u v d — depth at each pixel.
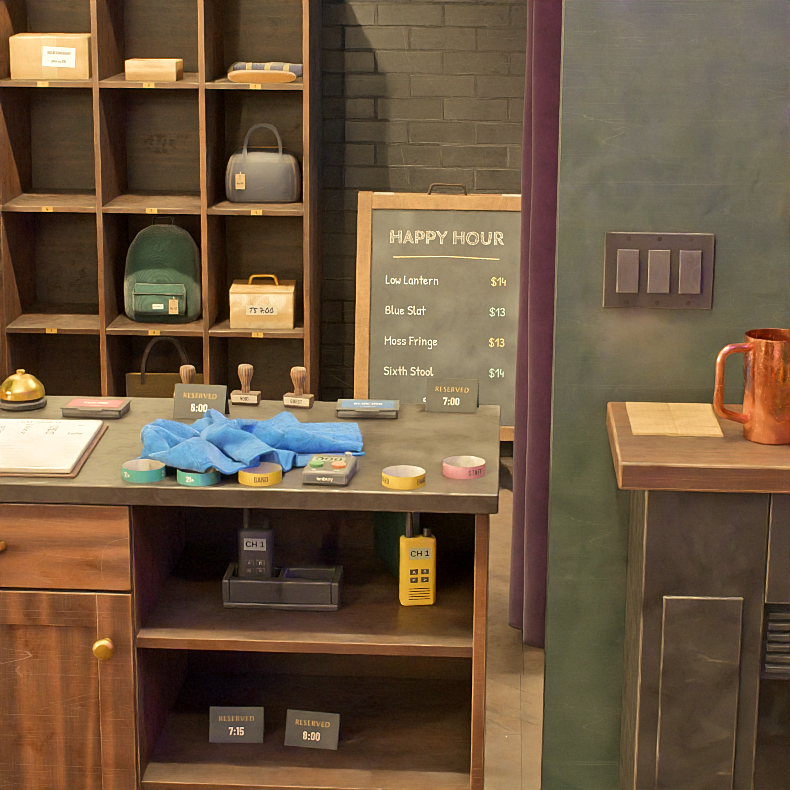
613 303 2.865
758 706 2.967
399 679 3.473
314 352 6.153
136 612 2.988
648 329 2.877
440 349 6.000
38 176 6.332
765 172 2.812
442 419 3.299
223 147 6.234
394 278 6.005
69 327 6.039
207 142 5.898
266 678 3.472
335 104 6.233
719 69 2.780
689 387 2.894
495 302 5.989
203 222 5.921
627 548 2.960
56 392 6.505
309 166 5.871
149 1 6.176
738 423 2.773
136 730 3.018
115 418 3.288
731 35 2.768
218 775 3.075
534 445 4.564
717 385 2.644
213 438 2.977
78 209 5.936
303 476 2.904
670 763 2.701
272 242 6.339
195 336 6.430
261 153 6.018
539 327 4.486
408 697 3.392
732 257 2.844
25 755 3.032
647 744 2.705
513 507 4.743
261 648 2.986
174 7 6.176
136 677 3.005
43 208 5.941
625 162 2.820
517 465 4.704
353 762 3.127
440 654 2.971
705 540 2.629
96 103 5.852
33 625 2.979
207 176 5.912
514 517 4.743
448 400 3.349
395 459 3.051
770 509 2.615
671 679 2.672
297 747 3.183
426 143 6.246
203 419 3.171
